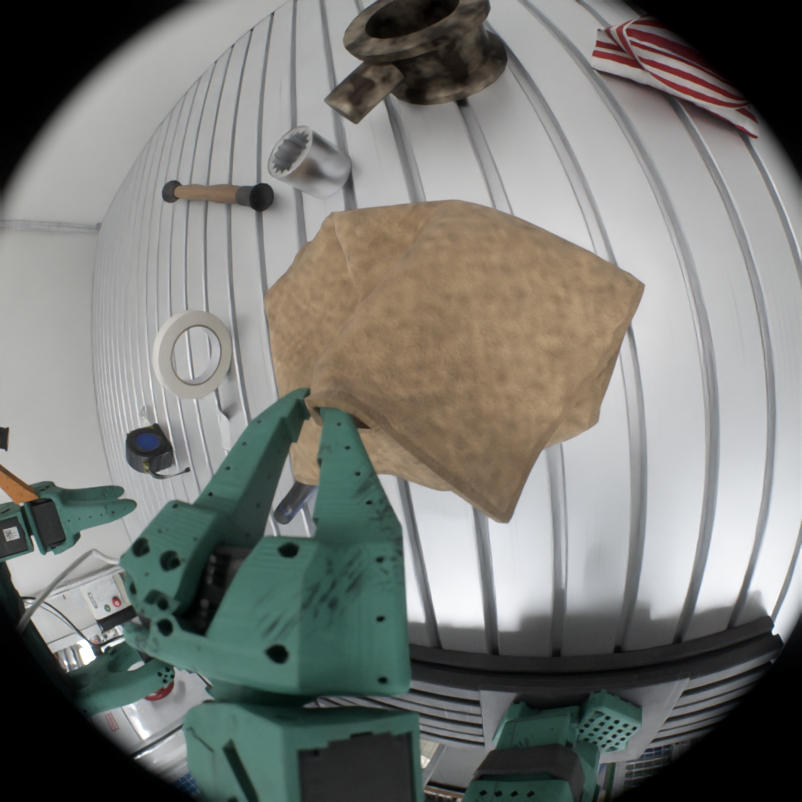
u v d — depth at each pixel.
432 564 0.212
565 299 0.138
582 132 0.133
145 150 0.425
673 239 0.131
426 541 0.212
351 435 0.096
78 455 0.561
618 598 0.155
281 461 0.103
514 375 0.145
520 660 0.183
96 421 0.628
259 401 0.270
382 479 0.222
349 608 0.053
